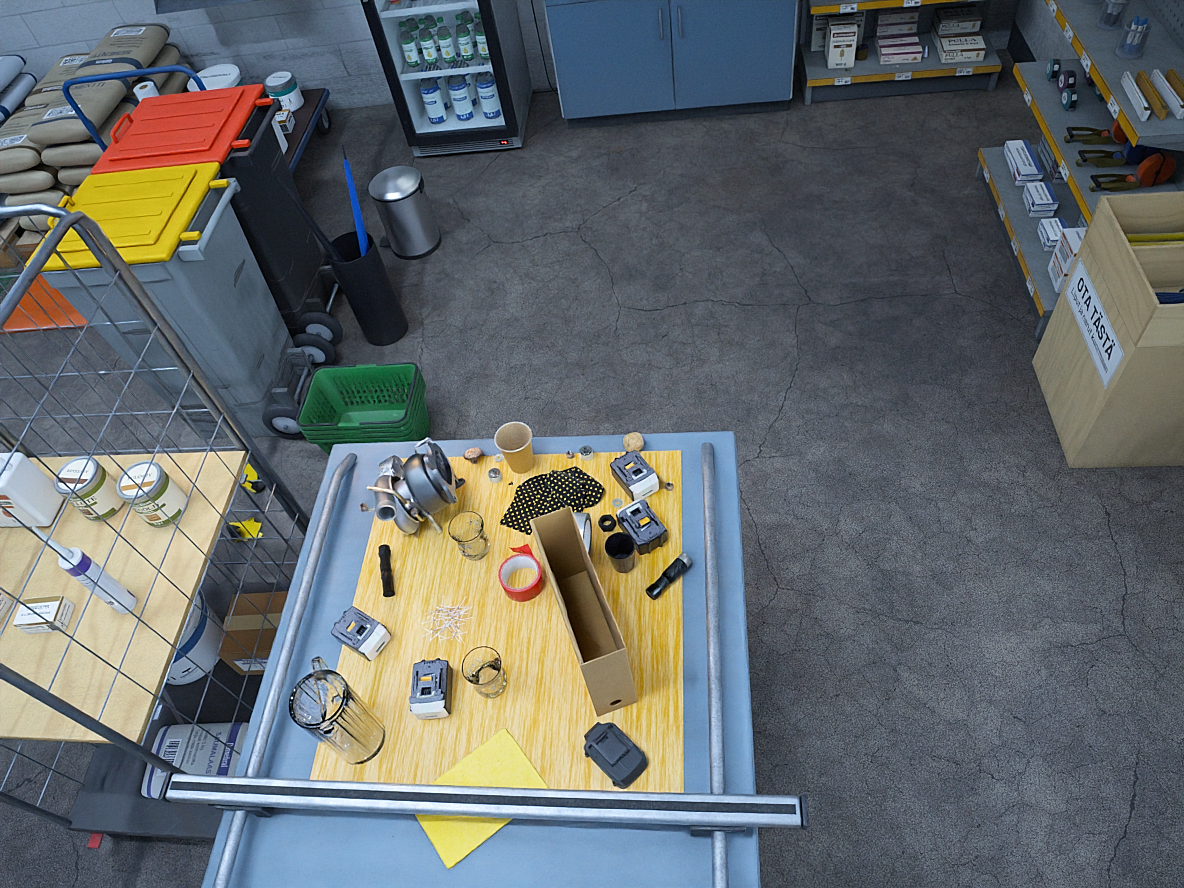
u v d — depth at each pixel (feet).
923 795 7.469
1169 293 7.989
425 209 12.727
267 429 11.143
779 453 9.972
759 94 13.862
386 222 12.706
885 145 13.335
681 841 4.849
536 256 12.825
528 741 5.328
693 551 6.012
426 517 6.511
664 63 13.548
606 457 6.624
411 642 5.871
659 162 13.877
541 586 5.947
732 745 5.144
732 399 10.575
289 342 11.402
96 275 8.824
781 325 11.237
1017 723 7.727
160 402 12.017
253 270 10.392
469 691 5.589
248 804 5.037
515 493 6.496
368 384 10.600
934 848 7.195
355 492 6.770
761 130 14.043
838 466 9.744
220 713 8.208
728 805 4.629
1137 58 9.016
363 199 14.421
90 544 6.569
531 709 5.455
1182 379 8.036
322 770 5.394
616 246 12.708
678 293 11.890
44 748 8.934
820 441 9.995
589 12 12.964
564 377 11.205
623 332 11.567
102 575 5.817
